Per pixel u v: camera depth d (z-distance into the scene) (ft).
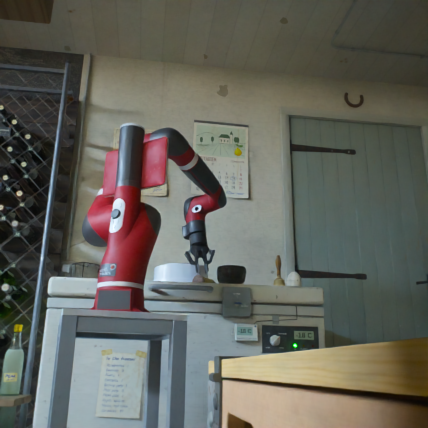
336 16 8.183
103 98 9.048
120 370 5.508
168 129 5.855
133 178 4.877
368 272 8.664
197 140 9.020
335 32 8.499
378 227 8.971
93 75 9.172
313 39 8.760
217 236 8.494
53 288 5.666
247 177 8.896
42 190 8.163
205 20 8.330
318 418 0.860
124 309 4.323
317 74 9.789
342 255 8.699
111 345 5.585
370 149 9.480
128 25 8.485
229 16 8.226
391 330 8.383
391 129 9.694
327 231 8.808
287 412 1.040
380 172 9.347
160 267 6.929
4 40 8.932
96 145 8.728
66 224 8.201
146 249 4.659
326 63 9.435
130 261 4.521
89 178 8.513
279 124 9.378
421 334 8.433
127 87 9.192
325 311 8.331
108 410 5.358
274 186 8.947
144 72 9.346
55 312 5.616
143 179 4.952
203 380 5.599
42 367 5.413
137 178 4.911
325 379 0.830
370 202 9.123
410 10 8.018
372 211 9.059
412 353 0.569
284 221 8.703
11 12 1.029
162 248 8.295
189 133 9.059
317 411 0.867
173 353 4.057
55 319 5.592
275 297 5.990
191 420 5.447
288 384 1.774
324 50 9.054
